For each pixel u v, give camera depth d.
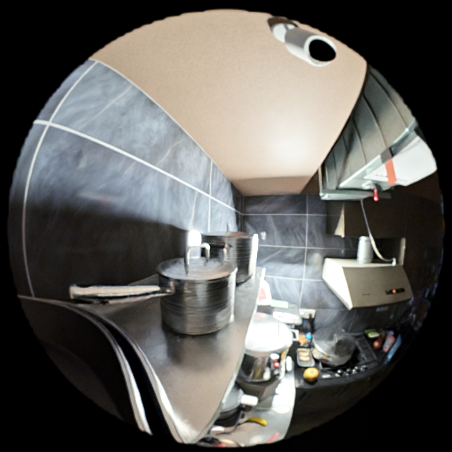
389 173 0.207
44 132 0.063
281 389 0.543
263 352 0.514
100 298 0.089
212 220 0.667
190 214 0.486
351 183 0.470
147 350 0.125
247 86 0.242
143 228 0.299
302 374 0.630
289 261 1.168
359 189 0.511
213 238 0.381
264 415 0.348
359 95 0.218
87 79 0.084
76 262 0.158
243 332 0.178
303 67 0.156
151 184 0.314
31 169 0.064
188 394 0.076
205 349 0.142
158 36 0.079
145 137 0.276
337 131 0.334
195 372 0.106
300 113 0.305
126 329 0.152
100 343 0.076
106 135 0.186
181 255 0.442
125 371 0.052
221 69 0.196
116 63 0.111
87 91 0.105
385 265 0.624
